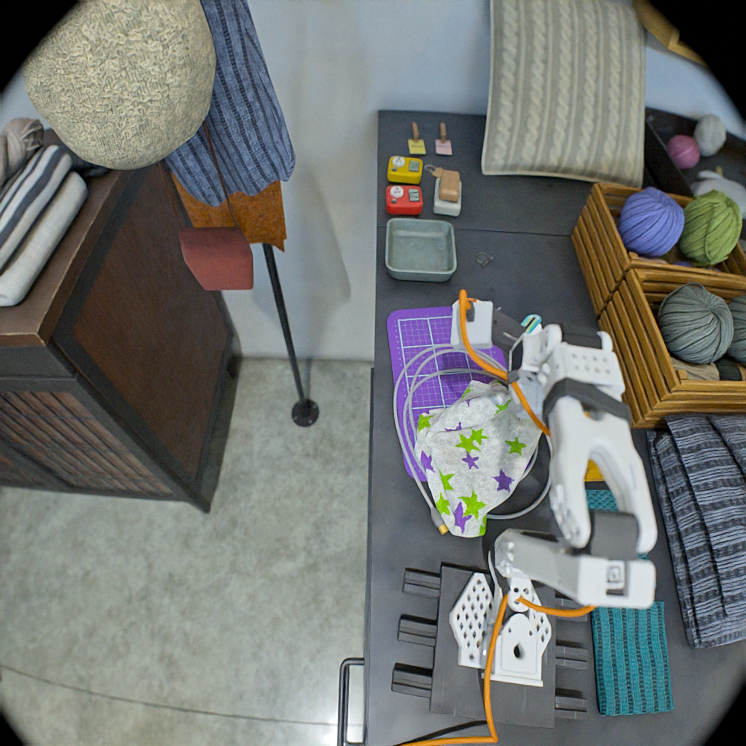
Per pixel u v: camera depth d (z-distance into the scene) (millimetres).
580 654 417
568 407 276
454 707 392
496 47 768
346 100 971
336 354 1820
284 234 818
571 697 398
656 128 946
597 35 710
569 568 238
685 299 506
